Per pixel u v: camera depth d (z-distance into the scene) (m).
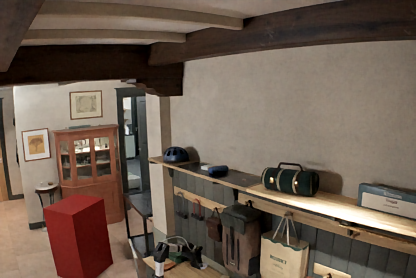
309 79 1.889
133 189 8.124
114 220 5.932
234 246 2.258
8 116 6.784
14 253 4.351
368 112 1.600
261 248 2.164
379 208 1.466
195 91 2.805
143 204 4.445
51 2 1.126
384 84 1.503
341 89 1.721
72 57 2.287
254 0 1.360
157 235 3.423
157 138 3.168
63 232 3.705
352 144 1.700
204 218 2.865
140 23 1.776
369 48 1.543
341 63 1.698
